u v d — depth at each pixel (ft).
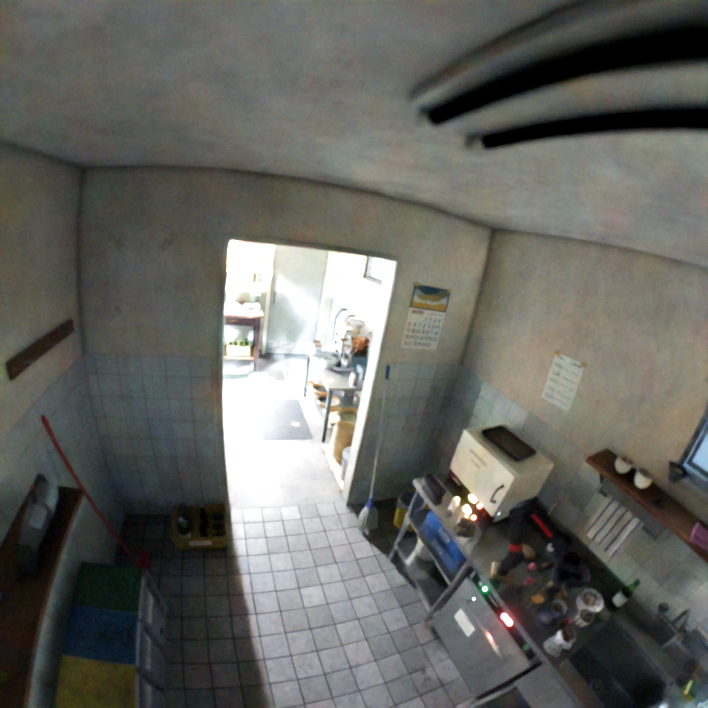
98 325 4.680
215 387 5.910
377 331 6.868
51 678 1.467
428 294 6.658
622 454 3.387
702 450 2.522
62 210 3.312
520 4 0.557
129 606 2.938
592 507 3.965
